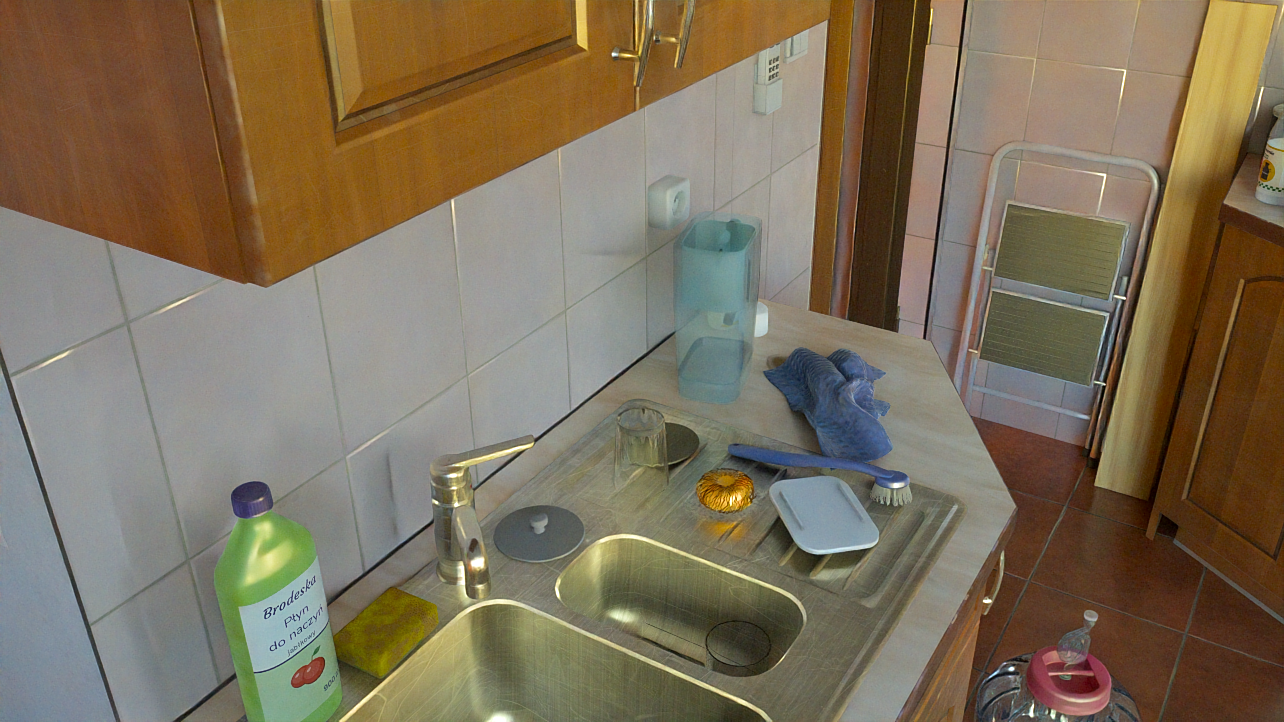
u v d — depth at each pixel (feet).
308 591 3.403
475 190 4.276
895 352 5.761
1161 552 8.773
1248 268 7.492
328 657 3.569
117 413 3.179
